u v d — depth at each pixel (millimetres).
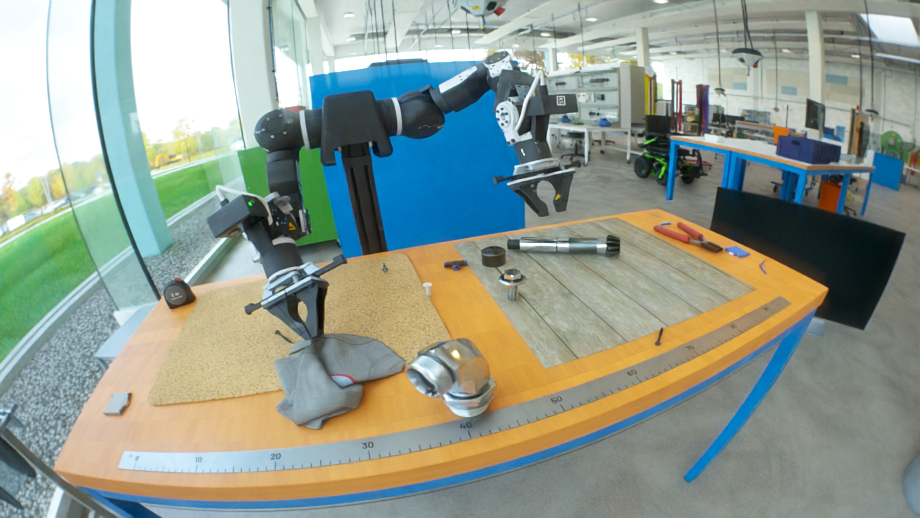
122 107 2592
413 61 1589
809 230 1330
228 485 237
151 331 487
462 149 1731
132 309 1780
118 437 256
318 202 2693
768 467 771
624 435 1084
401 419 337
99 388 328
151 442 265
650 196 3916
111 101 2453
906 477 360
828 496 540
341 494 276
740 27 9261
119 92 2474
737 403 1092
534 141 540
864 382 910
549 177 582
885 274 1025
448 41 19334
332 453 291
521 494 916
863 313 1172
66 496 477
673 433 1043
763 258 594
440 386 266
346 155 707
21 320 1906
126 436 262
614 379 364
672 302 494
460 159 1753
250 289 625
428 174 1743
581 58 33245
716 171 5442
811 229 1320
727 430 692
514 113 528
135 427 279
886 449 548
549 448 334
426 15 13745
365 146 714
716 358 366
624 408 333
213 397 350
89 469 193
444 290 589
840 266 1240
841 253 1218
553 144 9000
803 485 636
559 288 566
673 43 18172
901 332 1063
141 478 213
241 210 365
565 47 21327
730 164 2753
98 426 261
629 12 12571
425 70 1496
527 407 342
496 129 1729
